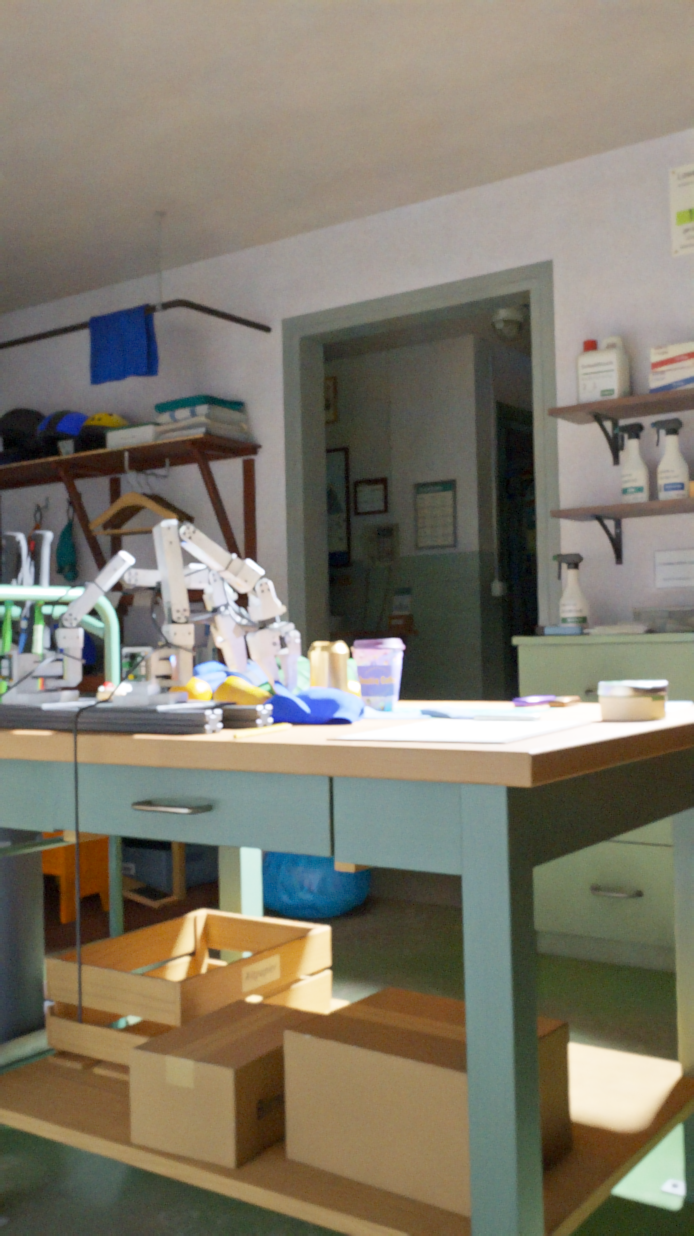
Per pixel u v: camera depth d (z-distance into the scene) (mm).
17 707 1766
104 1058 1925
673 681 3085
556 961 3245
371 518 6118
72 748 1636
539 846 1402
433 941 3491
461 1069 1438
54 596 2231
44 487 5102
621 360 3477
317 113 3340
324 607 4394
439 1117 1447
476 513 5770
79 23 2831
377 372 6101
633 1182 1926
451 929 3630
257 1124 1611
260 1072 1621
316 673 1981
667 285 3542
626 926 3155
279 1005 1840
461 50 3003
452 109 3335
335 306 4233
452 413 5848
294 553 4329
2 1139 2155
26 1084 1894
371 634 5973
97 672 4571
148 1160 1623
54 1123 1735
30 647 2281
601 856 3195
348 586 6199
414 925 3692
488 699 5794
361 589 6152
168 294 4694
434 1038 1552
